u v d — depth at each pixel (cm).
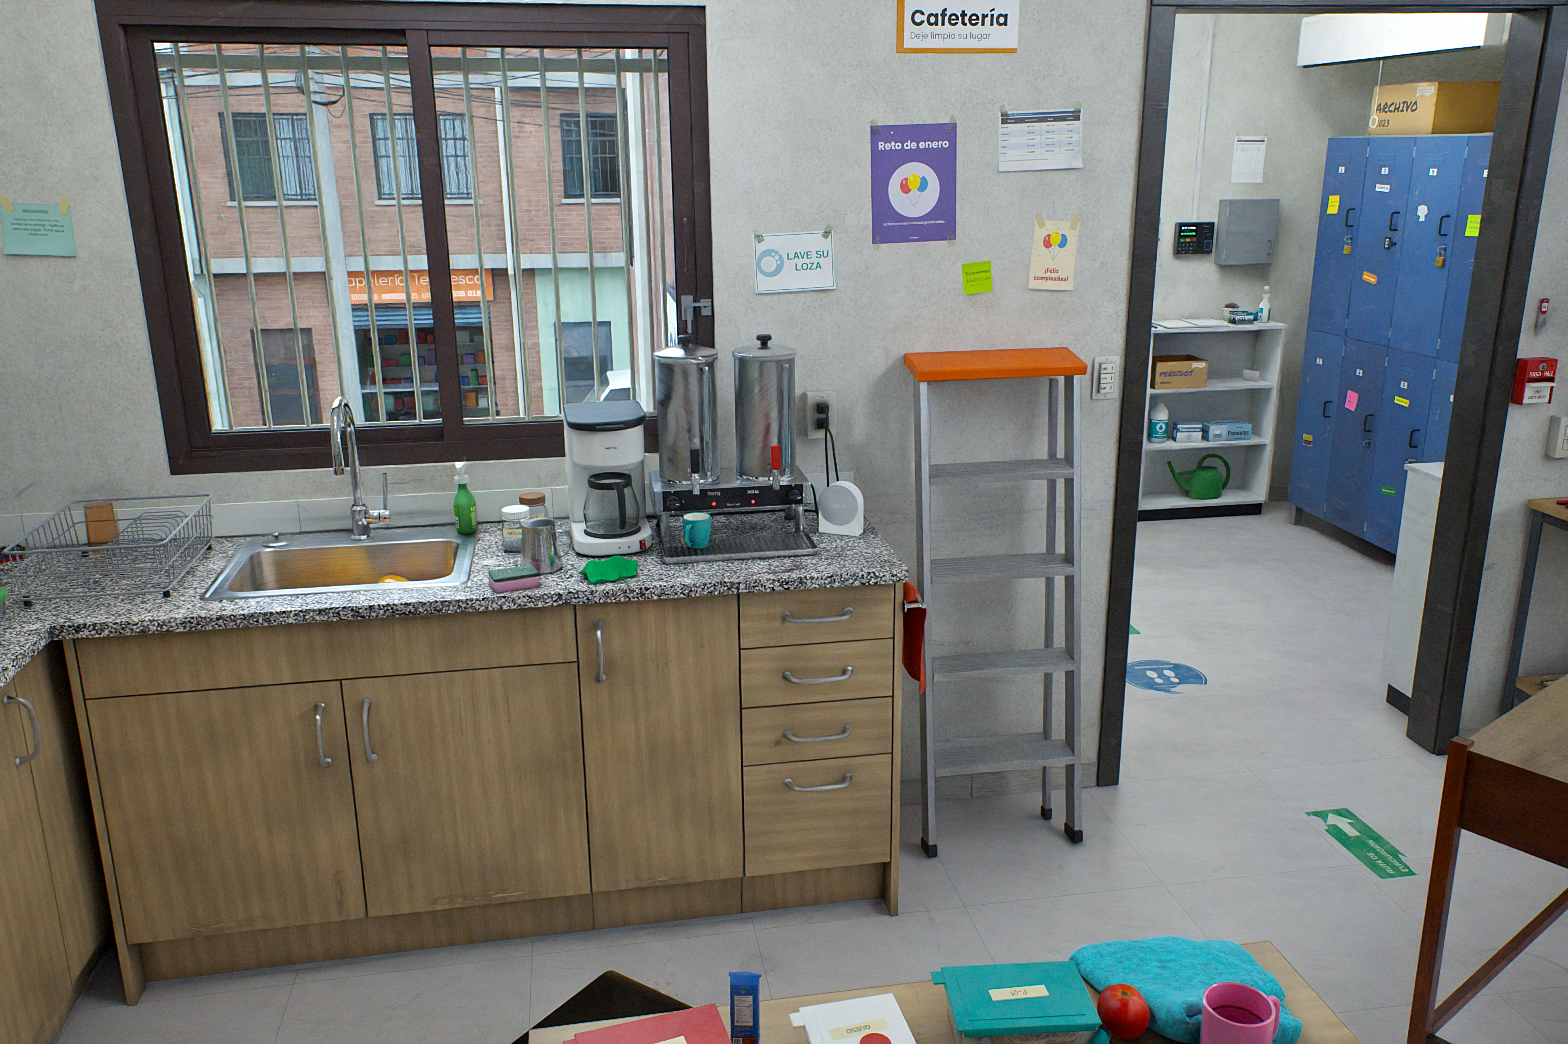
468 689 273.8
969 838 343.4
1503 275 348.5
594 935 302.8
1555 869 328.7
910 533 339.0
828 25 299.4
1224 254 608.8
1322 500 591.1
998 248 321.5
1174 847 338.7
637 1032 148.9
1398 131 537.3
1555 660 387.5
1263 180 611.7
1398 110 536.6
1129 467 343.4
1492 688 386.4
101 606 261.2
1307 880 323.6
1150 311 331.9
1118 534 348.4
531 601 266.6
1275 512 641.3
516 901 297.2
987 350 326.9
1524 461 366.1
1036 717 361.6
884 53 303.4
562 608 272.4
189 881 274.9
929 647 324.5
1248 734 402.6
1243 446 646.3
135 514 302.0
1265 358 624.3
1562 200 345.2
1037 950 296.0
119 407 295.5
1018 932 302.7
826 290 316.8
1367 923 306.1
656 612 276.5
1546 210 345.2
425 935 295.5
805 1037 157.7
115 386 294.1
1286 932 302.6
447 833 282.3
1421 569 402.6
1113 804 360.6
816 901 311.6
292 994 283.4
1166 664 456.4
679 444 293.9
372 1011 277.5
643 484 303.2
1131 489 345.3
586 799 288.3
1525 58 337.1
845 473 330.2
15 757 242.6
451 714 274.7
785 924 306.3
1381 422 545.1
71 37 273.4
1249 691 433.9
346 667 267.7
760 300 314.5
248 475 304.8
